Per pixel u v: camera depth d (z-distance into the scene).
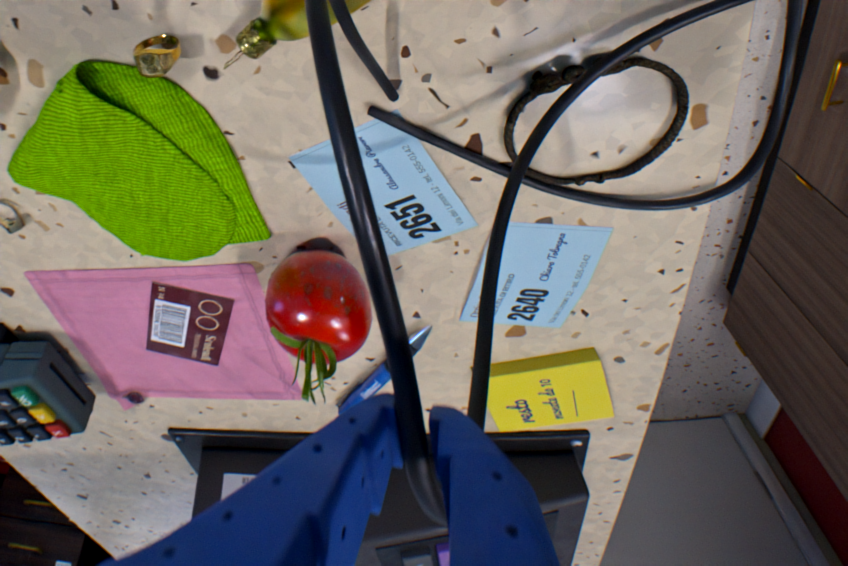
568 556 0.340
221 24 0.207
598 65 0.178
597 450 0.325
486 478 0.066
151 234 0.266
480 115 0.210
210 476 0.364
